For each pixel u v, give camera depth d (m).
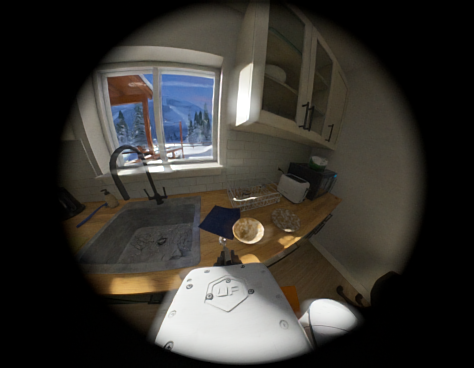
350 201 0.650
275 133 0.578
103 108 0.250
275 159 0.871
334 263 0.694
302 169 0.746
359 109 0.448
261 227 0.385
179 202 0.557
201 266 0.245
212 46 0.284
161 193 0.587
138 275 0.152
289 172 0.902
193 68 0.383
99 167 0.305
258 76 0.246
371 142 0.433
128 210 0.389
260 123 0.365
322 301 0.081
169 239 0.457
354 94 0.437
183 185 0.638
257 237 0.354
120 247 0.275
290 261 0.860
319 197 0.761
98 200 0.351
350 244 0.591
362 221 0.524
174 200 0.567
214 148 0.730
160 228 0.505
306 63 0.256
